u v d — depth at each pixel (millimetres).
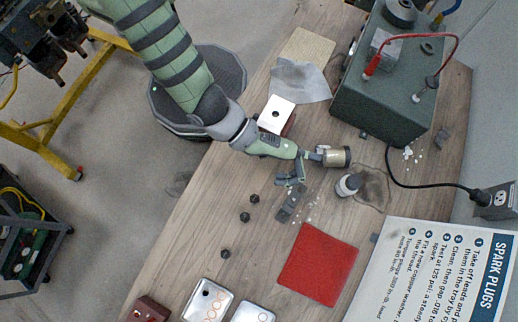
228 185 638
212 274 571
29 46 981
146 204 1497
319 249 587
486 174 537
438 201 631
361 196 634
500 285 310
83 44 1894
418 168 659
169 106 1412
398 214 620
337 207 625
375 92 557
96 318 1264
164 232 598
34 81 1781
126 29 283
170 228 601
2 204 939
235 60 1514
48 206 1465
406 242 519
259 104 708
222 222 610
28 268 1105
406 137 606
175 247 588
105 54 1671
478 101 687
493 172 512
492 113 594
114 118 1672
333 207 625
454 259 405
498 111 568
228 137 432
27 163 1554
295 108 706
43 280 1239
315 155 538
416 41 615
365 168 657
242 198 628
